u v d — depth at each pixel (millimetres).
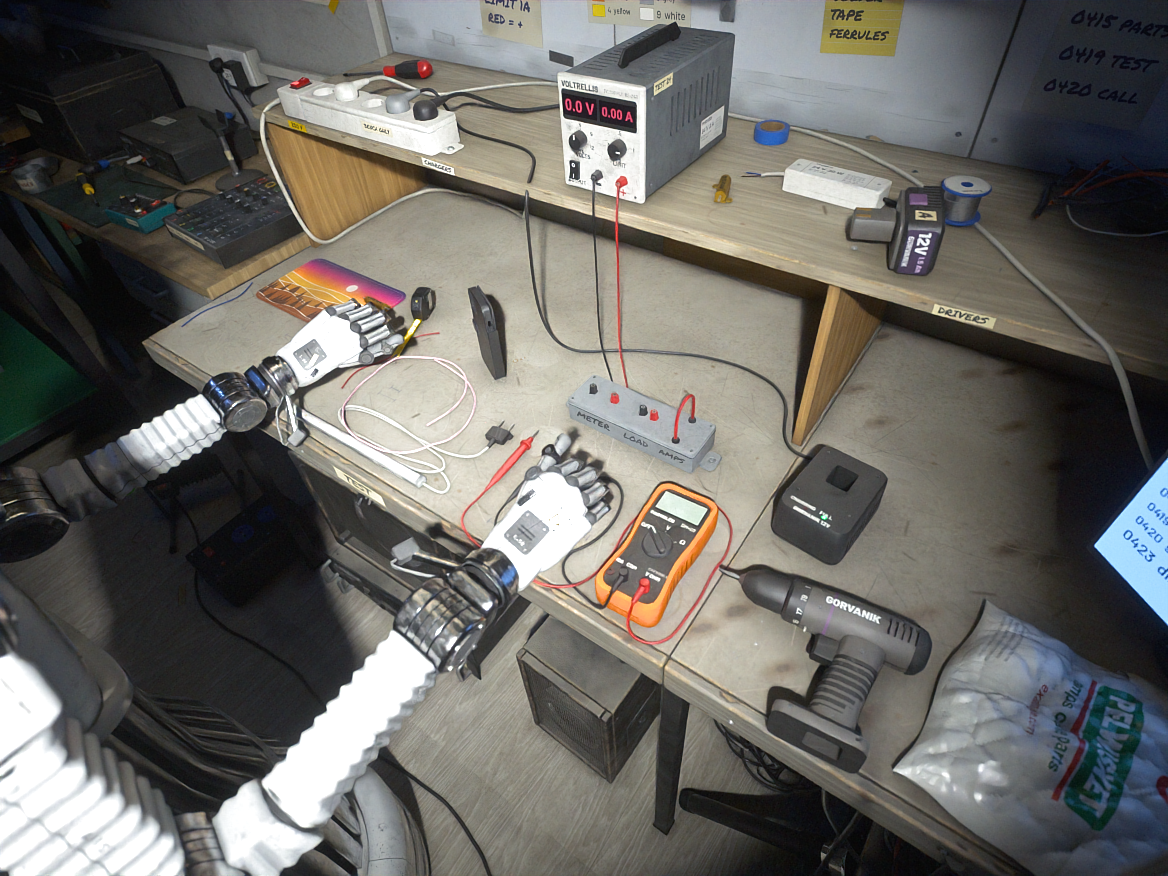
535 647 1264
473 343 1197
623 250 1393
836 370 976
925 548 841
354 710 594
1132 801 580
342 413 1067
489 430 1019
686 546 815
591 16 1144
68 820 440
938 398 1029
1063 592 787
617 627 790
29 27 2309
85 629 1739
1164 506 616
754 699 720
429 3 1331
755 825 1162
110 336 2341
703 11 1030
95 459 875
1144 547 644
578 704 1191
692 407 949
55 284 2660
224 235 1442
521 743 1472
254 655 1659
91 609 1781
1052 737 612
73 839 446
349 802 1160
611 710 1172
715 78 925
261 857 550
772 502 906
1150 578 644
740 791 1378
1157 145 813
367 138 1124
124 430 2280
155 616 1755
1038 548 831
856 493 826
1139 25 758
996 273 738
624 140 844
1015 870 600
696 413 1037
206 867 525
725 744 1445
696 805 1306
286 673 1620
